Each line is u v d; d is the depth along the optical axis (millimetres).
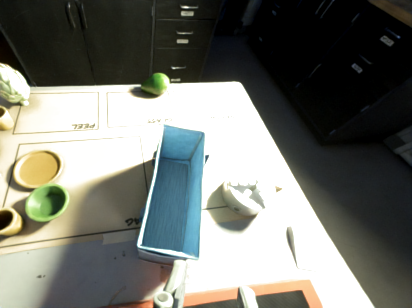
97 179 540
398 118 1692
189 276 439
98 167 559
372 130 1802
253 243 489
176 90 764
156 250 320
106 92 723
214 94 772
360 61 1544
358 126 1701
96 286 414
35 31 1389
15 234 451
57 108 661
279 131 1974
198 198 385
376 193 1688
